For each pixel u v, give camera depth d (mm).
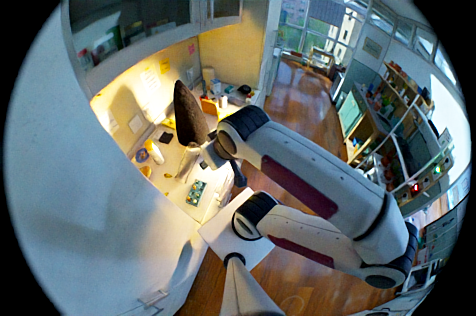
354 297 788
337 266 164
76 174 99
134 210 223
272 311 56
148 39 266
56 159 68
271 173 187
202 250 979
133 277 218
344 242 169
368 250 101
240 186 336
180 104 622
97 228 134
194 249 737
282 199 1558
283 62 3840
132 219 219
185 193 678
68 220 82
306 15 2774
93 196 129
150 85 725
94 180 129
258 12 654
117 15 267
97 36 251
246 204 428
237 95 1130
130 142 728
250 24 747
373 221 101
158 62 698
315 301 884
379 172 1204
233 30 817
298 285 1026
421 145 702
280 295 977
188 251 631
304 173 154
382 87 1511
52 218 56
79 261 84
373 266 99
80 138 98
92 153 121
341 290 901
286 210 339
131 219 216
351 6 1686
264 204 412
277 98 2605
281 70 3427
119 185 179
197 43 955
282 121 2246
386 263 80
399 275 52
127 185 197
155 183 694
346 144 2077
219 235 560
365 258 109
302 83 3099
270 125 199
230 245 539
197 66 1113
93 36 232
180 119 682
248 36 831
